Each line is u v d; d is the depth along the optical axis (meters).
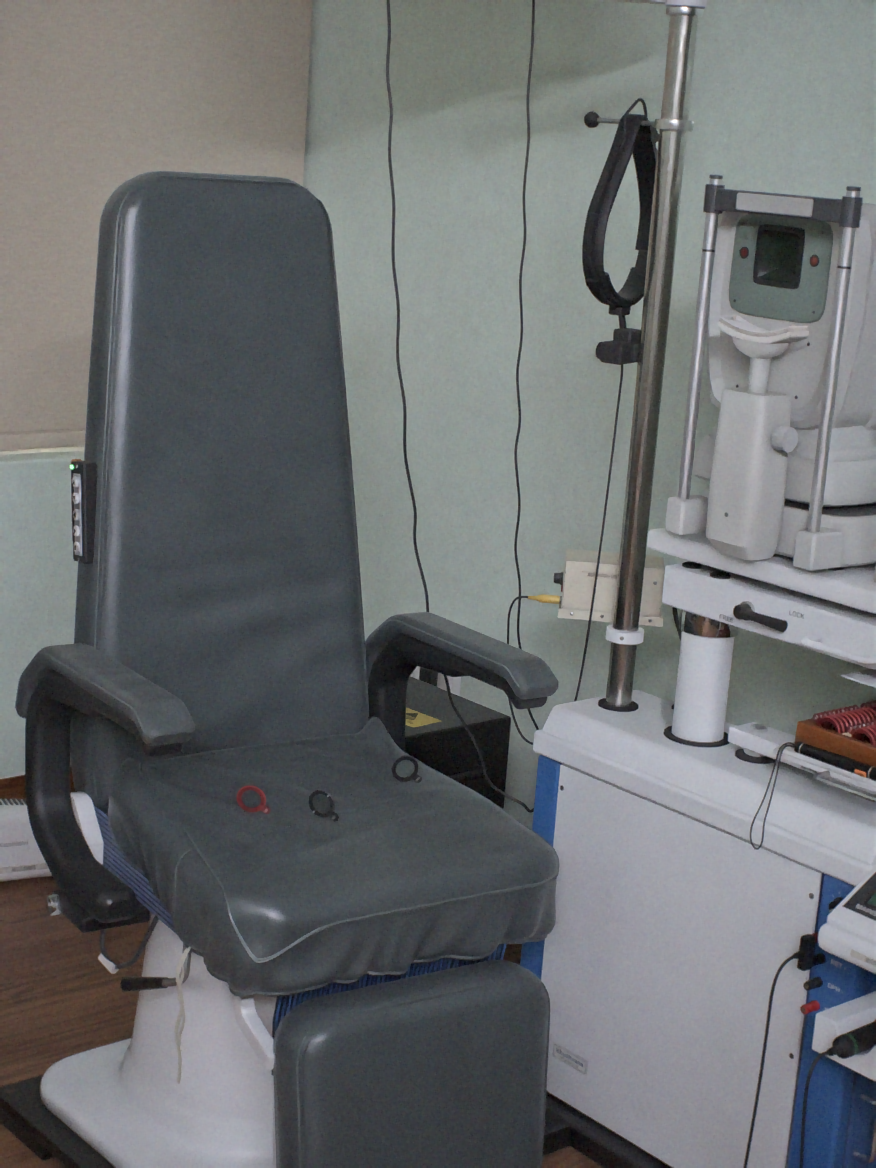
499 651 2.577
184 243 2.552
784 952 2.440
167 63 3.692
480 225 3.581
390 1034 2.256
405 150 3.726
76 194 3.627
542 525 3.530
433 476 3.755
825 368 2.413
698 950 2.555
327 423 2.701
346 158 3.869
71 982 3.144
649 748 2.618
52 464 3.644
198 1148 2.500
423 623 2.711
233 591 2.647
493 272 3.566
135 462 2.543
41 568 3.679
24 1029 2.973
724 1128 2.550
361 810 2.470
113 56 3.614
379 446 3.876
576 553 2.817
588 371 3.400
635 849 2.628
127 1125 2.571
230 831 2.376
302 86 3.905
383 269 3.813
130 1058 2.636
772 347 2.376
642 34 3.226
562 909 2.754
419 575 3.818
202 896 2.258
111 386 2.526
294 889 2.241
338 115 3.876
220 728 2.646
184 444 2.578
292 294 2.649
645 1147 2.669
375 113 3.786
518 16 3.450
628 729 2.673
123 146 3.670
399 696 2.841
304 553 2.700
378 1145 2.266
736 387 2.530
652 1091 2.648
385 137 3.769
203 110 3.766
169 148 3.736
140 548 2.560
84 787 2.594
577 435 3.437
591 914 2.708
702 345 2.492
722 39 3.095
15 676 3.694
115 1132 2.559
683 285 3.209
